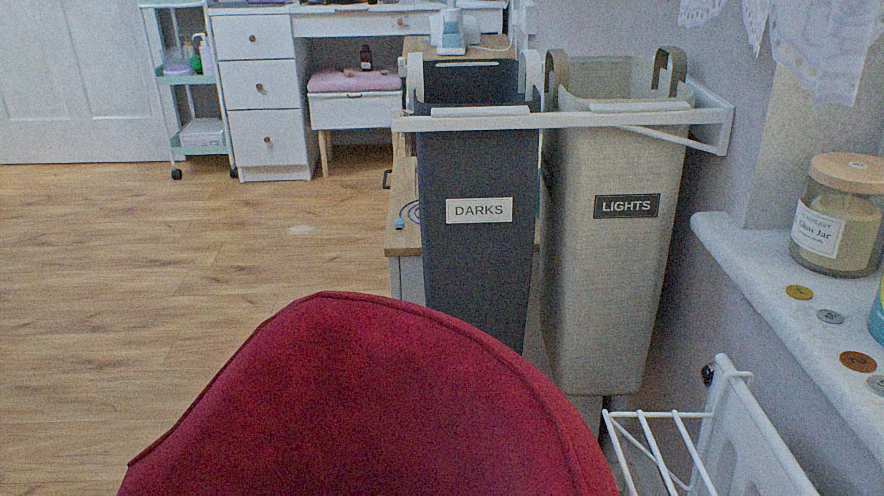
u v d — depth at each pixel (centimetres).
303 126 294.8
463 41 247.6
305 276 229.9
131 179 313.7
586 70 97.5
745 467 56.6
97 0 298.7
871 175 60.9
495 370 56.1
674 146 79.0
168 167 326.8
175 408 171.4
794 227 66.9
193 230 263.8
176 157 332.0
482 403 55.6
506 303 88.8
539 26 203.7
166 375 183.4
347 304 65.5
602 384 95.6
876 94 67.6
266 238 256.2
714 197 81.4
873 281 63.9
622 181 80.7
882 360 53.2
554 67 82.4
